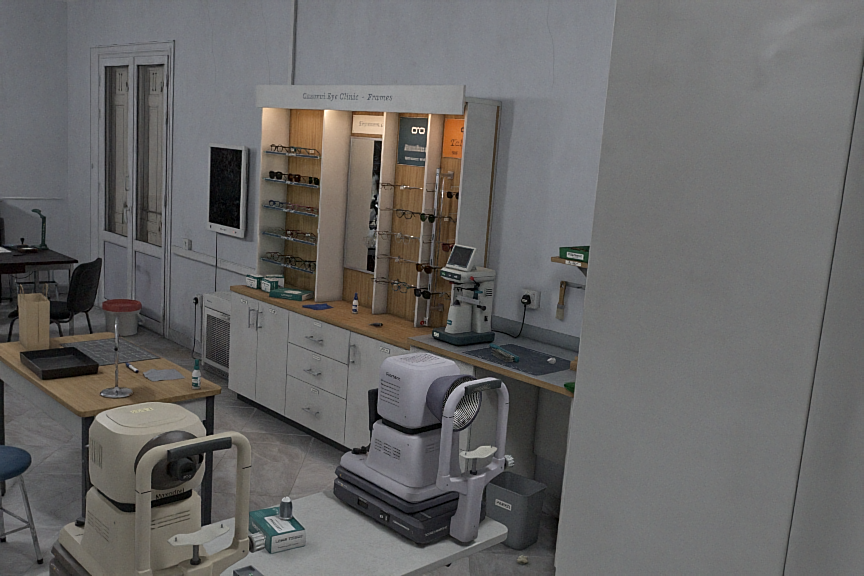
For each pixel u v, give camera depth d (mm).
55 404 3389
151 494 1712
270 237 5703
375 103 4603
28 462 3355
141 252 7482
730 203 359
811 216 336
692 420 380
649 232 388
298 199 5638
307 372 5006
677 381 383
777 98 342
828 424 342
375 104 4604
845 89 324
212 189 6390
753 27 347
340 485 2451
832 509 348
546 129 4139
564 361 3872
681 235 376
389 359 2347
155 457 1567
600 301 409
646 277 390
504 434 2297
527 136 4229
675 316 382
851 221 328
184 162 6827
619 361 404
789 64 338
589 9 3909
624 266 398
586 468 422
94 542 1794
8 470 3253
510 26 4259
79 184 8434
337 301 5307
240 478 1715
